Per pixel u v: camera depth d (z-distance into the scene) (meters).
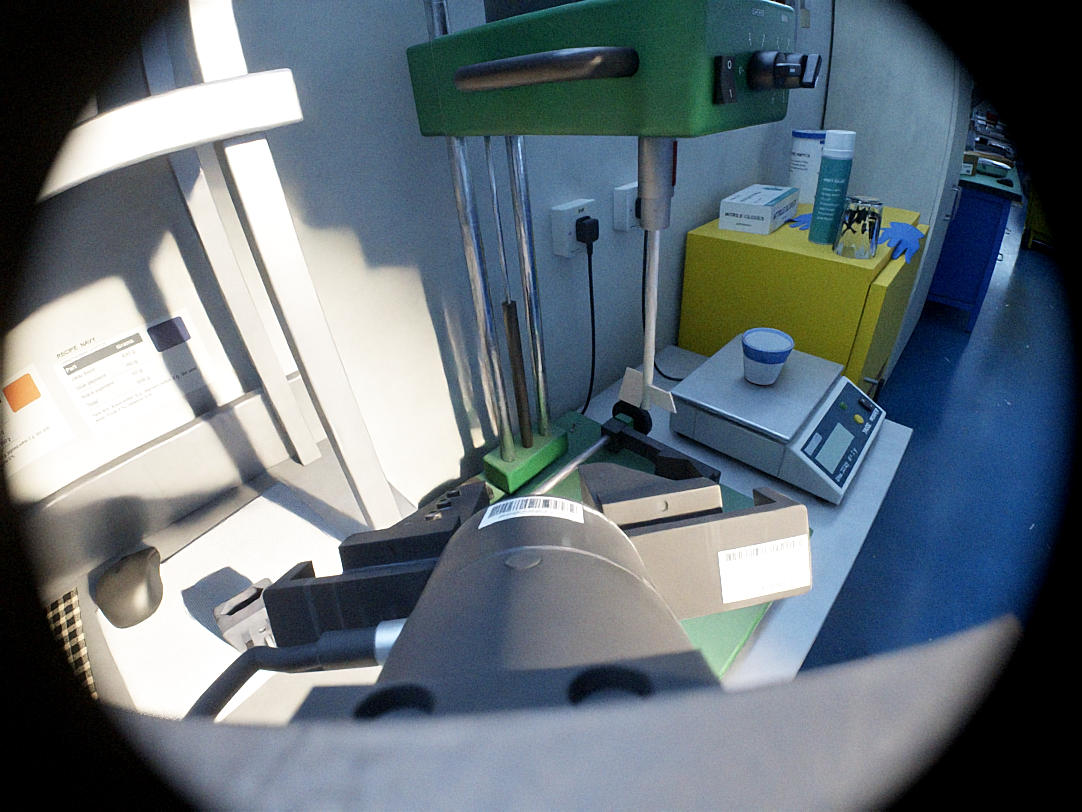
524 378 0.742
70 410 0.425
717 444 0.880
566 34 0.322
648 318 0.497
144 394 0.476
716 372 0.936
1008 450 1.580
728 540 0.122
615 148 0.873
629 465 0.833
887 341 1.193
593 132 0.351
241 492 0.545
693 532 0.121
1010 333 2.272
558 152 0.779
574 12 0.309
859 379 0.989
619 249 0.994
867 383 1.148
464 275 0.735
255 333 0.480
